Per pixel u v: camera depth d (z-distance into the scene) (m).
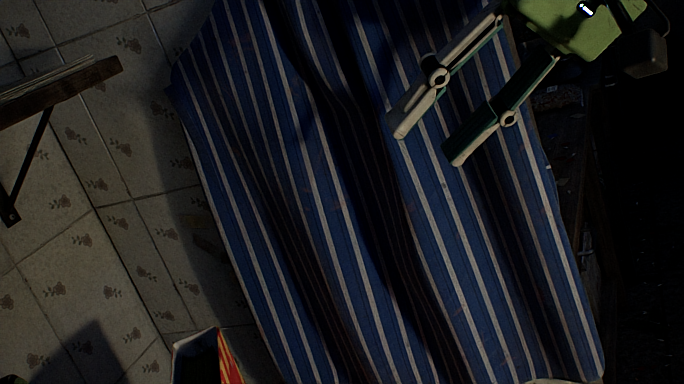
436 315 0.821
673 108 3.565
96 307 0.976
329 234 0.823
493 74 0.673
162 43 0.838
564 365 0.821
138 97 0.886
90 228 0.991
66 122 0.944
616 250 2.280
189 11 0.806
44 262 0.911
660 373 1.906
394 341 0.887
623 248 2.266
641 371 1.938
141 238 0.998
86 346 0.949
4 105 0.637
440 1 0.669
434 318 0.836
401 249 0.814
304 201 0.805
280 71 0.765
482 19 0.511
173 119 0.884
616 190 2.186
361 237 0.852
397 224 0.797
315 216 0.811
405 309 0.887
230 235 0.883
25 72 0.928
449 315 0.803
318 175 0.808
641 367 1.947
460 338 0.818
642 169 3.057
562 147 1.632
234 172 0.857
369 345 0.876
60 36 0.883
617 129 3.120
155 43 0.841
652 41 0.442
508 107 0.575
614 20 0.511
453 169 0.770
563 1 0.486
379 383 0.907
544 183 0.708
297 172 0.795
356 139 0.797
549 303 0.776
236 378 0.731
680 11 3.852
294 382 0.969
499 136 0.694
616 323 1.952
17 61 0.928
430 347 0.897
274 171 0.807
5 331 0.843
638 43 0.448
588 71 2.171
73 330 0.934
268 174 0.817
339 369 0.974
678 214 2.619
